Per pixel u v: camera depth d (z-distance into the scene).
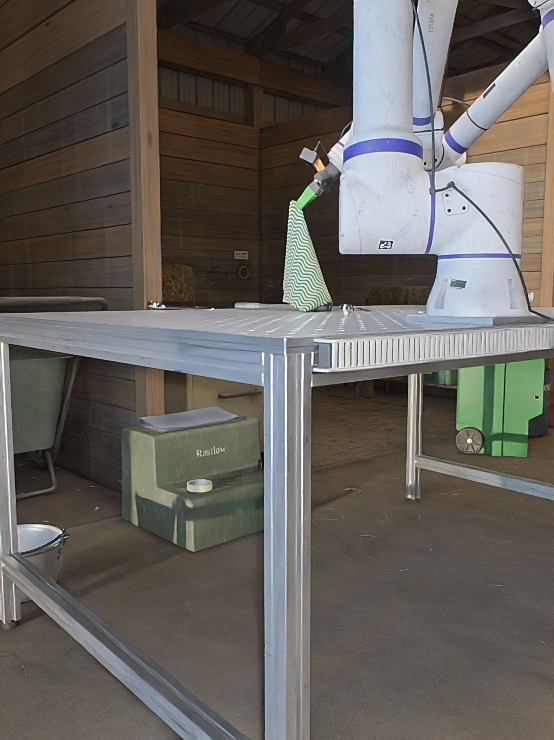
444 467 2.999
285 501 0.948
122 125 3.012
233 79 7.695
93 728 1.527
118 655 1.407
